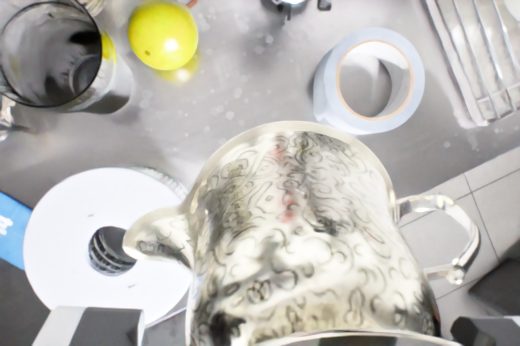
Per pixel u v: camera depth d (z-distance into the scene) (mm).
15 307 429
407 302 69
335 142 120
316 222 76
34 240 334
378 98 456
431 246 1357
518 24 464
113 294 345
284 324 66
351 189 95
